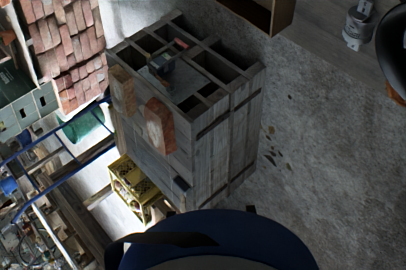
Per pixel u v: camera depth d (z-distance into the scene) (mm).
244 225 166
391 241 1873
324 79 1777
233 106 1986
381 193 1799
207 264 124
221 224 166
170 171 2242
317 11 550
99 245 2836
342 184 1967
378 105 1618
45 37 3034
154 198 3372
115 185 3507
